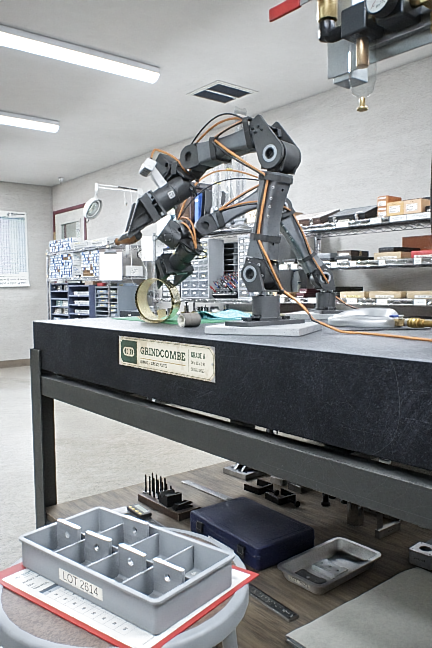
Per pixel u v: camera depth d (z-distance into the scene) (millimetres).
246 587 776
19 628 680
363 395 862
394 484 823
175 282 1933
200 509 1721
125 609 693
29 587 775
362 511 1736
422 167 3694
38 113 4737
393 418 823
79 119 4925
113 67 3590
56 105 4537
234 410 1095
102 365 1499
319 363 926
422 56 3611
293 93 4312
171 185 1429
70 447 3865
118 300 5739
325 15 907
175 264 1822
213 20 3112
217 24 3160
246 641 1169
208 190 4562
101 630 676
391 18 808
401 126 3796
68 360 1659
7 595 758
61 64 3702
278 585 1392
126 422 1411
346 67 940
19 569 825
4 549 2340
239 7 2967
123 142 5726
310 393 944
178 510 1808
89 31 3228
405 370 804
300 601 1319
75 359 1623
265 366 1023
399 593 1319
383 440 838
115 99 4413
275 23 3152
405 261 3245
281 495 2003
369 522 1762
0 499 2905
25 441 4023
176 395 1243
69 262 6470
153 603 657
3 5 2907
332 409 909
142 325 1575
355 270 4146
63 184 7842
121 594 696
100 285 6033
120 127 5189
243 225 4249
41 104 4506
